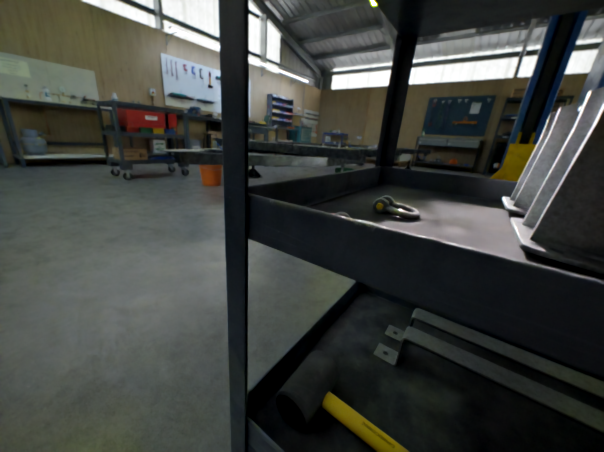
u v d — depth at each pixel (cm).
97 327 80.4
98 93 425.6
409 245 16.1
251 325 85.3
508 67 654.3
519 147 310.9
